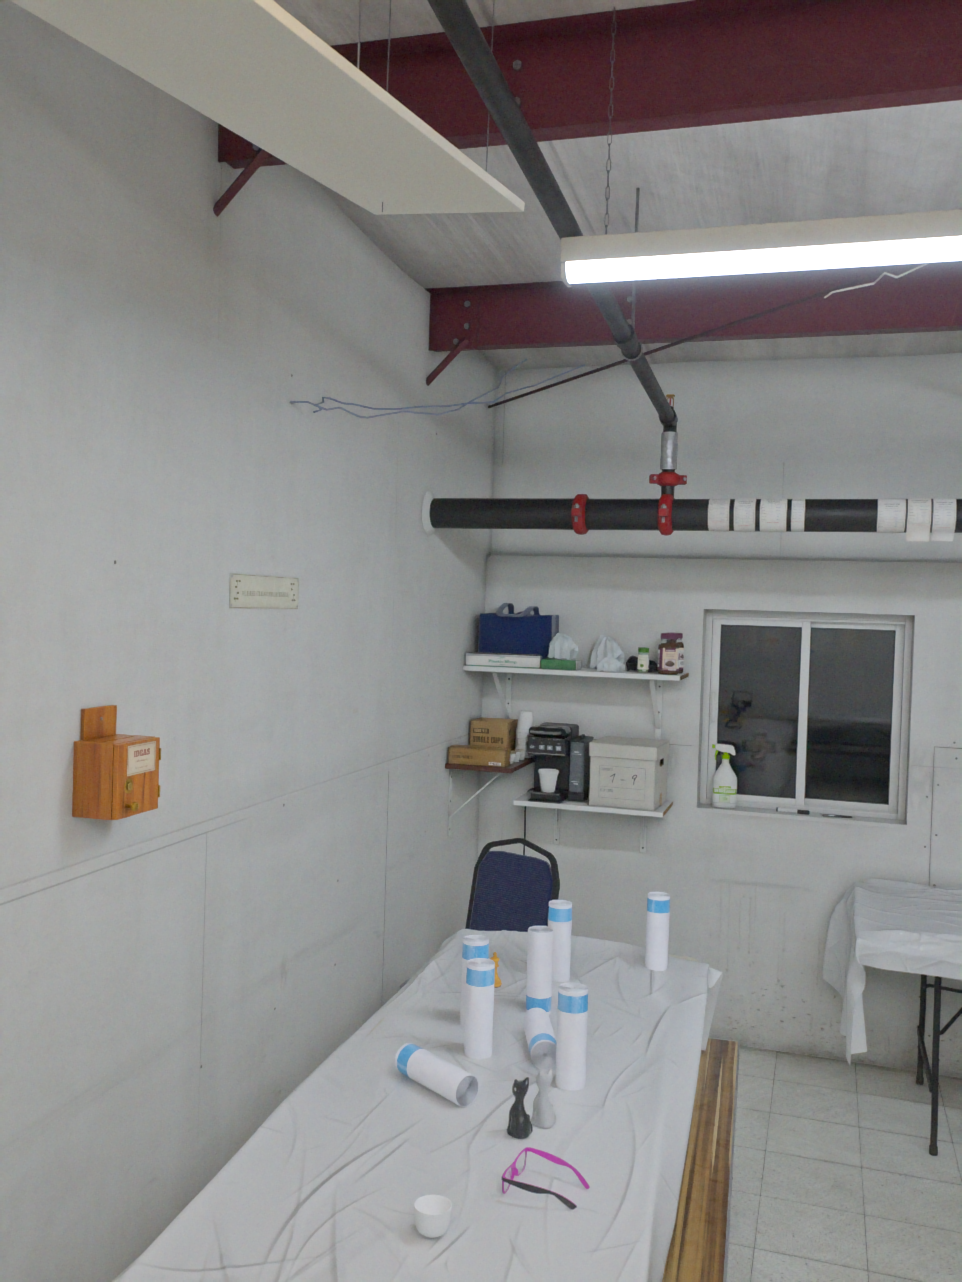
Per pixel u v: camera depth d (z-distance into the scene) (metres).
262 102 1.580
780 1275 3.144
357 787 3.745
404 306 3.988
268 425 3.067
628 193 3.264
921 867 4.549
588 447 4.977
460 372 4.603
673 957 3.508
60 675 2.279
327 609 3.469
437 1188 2.086
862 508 3.807
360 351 3.637
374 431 3.770
